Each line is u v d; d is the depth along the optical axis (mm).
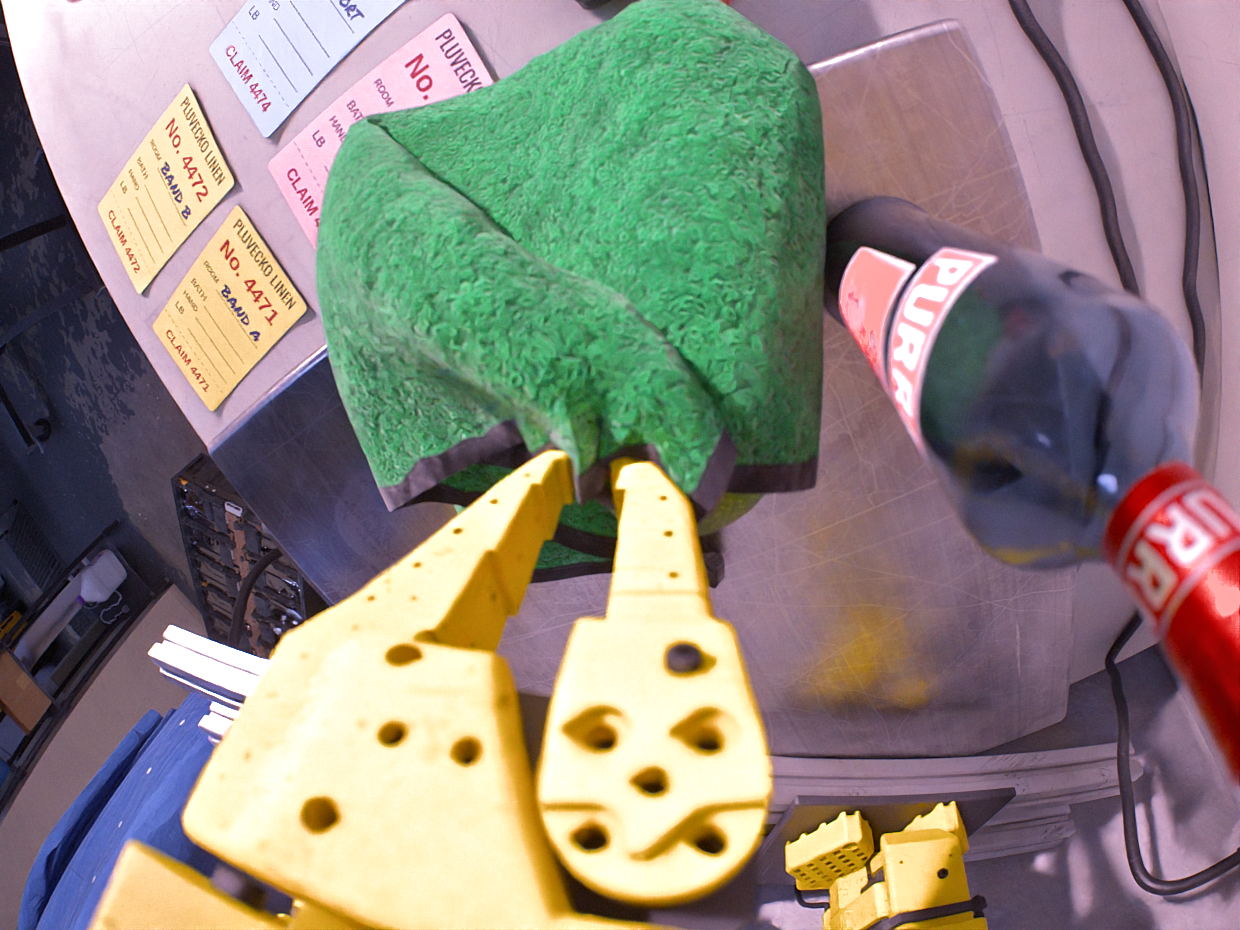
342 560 238
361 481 212
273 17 169
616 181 124
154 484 1580
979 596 213
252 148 205
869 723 264
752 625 231
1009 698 249
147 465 1536
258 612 1614
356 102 194
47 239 1092
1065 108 163
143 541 1765
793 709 261
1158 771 309
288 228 226
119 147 198
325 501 220
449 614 78
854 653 236
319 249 131
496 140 146
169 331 259
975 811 252
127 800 434
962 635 226
